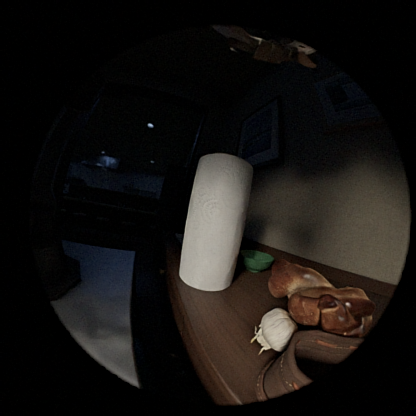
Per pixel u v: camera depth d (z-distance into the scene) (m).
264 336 0.089
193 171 1.015
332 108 0.217
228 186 0.221
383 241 0.121
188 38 0.310
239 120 0.812
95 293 0.132
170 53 0.450
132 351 0.071
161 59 0.502
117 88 0.536
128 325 0.110
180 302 0.175
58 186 0.444
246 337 0.112
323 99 0.236
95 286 0.148
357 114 0.144
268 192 0.500
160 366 0.320
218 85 0.905
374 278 0.119
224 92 1.004
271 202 0.479
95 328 0.070
